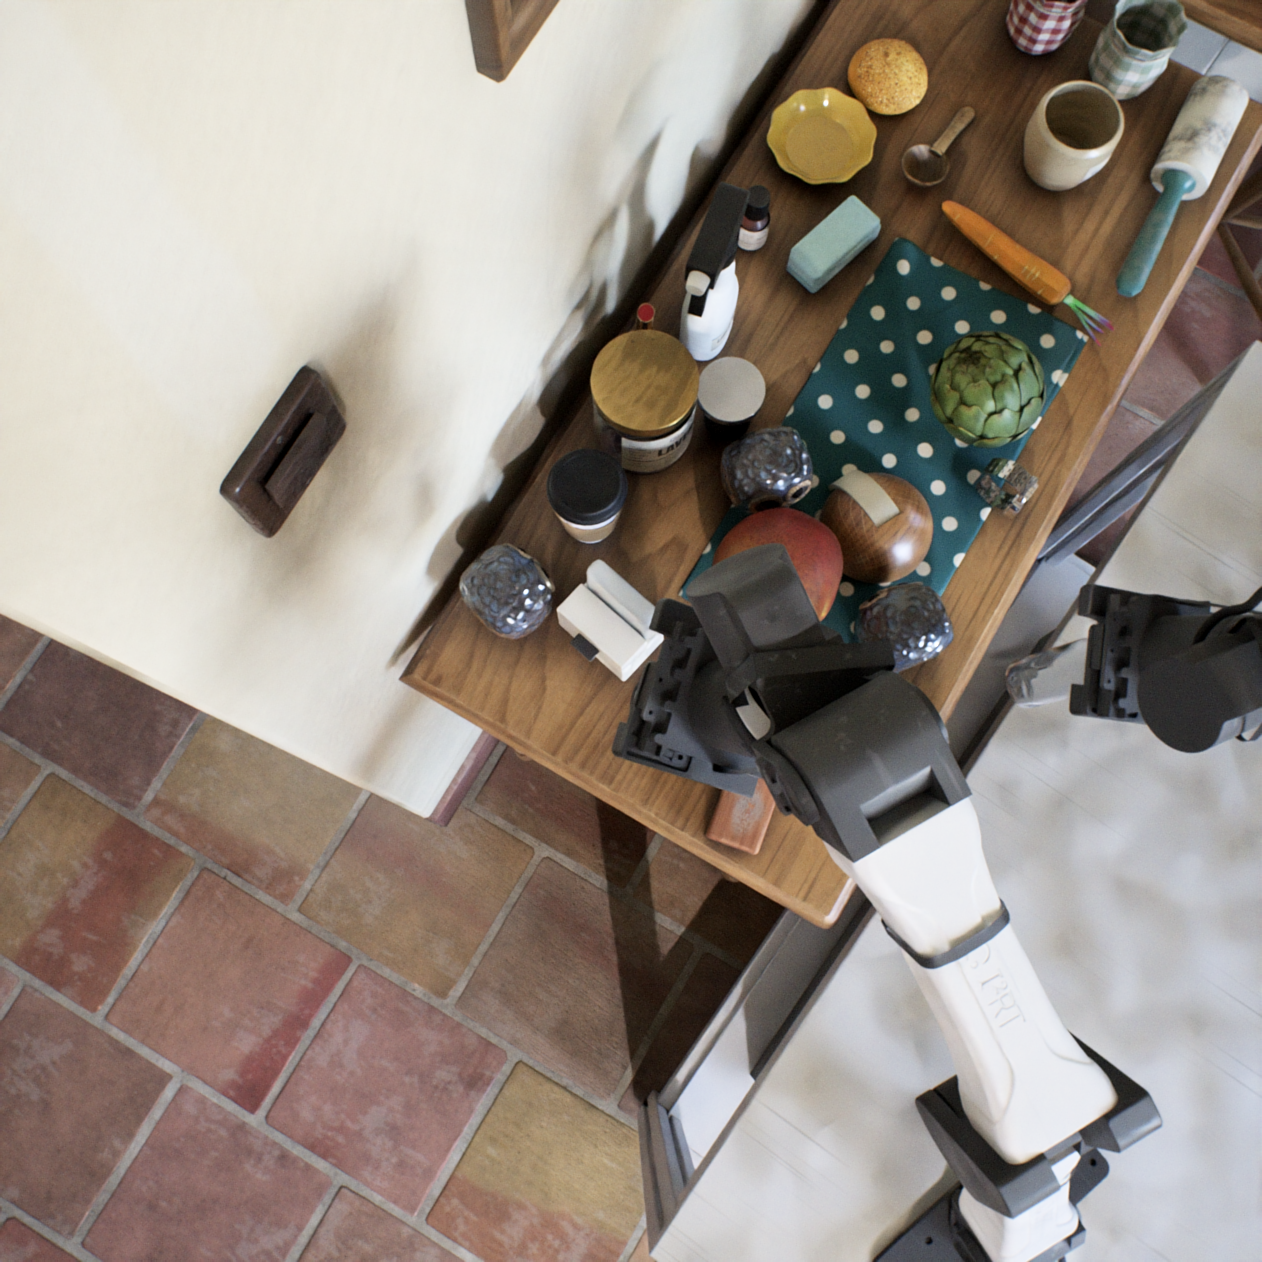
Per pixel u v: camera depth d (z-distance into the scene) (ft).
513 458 3.835
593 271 3.561
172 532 2.121
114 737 6.189
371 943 5.994
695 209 4.272
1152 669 2.460
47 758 6.169
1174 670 2.417
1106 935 3.573
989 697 5.741
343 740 3.767
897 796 2.022
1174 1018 3.528
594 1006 5.939
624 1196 5.769
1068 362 3.921
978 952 2.053
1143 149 4.073
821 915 3.588
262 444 2.201
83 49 1.366
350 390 2.476
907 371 3.911
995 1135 2.113
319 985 5.954
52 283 1.519
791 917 5.577
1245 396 3.902
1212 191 4.044
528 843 6.094
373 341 2.453
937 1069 3.499
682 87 3.410
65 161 1.430
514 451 3.803
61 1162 5.793
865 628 3.530
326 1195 5.772
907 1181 3.440
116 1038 5.908
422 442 3.015
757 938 6.004
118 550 1.991
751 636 2.124
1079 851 3.620
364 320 2.366
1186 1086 3.492
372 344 2.456
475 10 2.073
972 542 3.807
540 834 6.098
